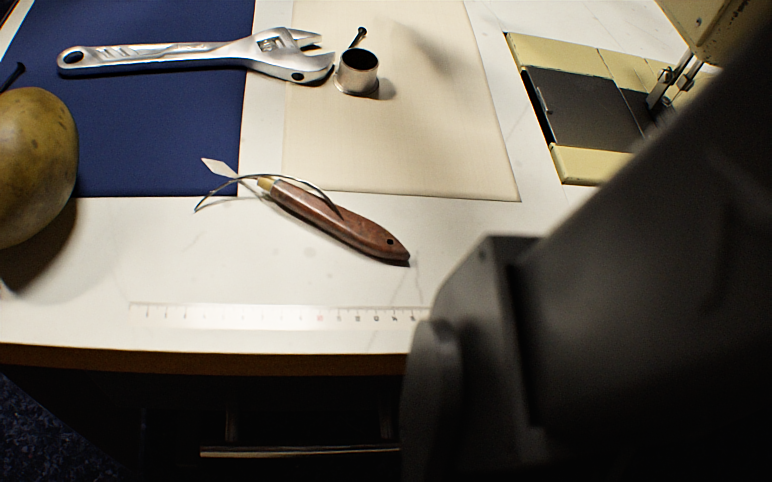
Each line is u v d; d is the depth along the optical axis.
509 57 0.442
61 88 0.334
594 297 0.098
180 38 0.383
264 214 0.306
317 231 0.306
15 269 0.257
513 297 0.141
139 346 0.249
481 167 0.358
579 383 0.101
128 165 0.307
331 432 1.003
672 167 0.077
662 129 0.080
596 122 0.408
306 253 0.297
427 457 0.152
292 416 1.007
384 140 0.356
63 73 0.339
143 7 0.399
